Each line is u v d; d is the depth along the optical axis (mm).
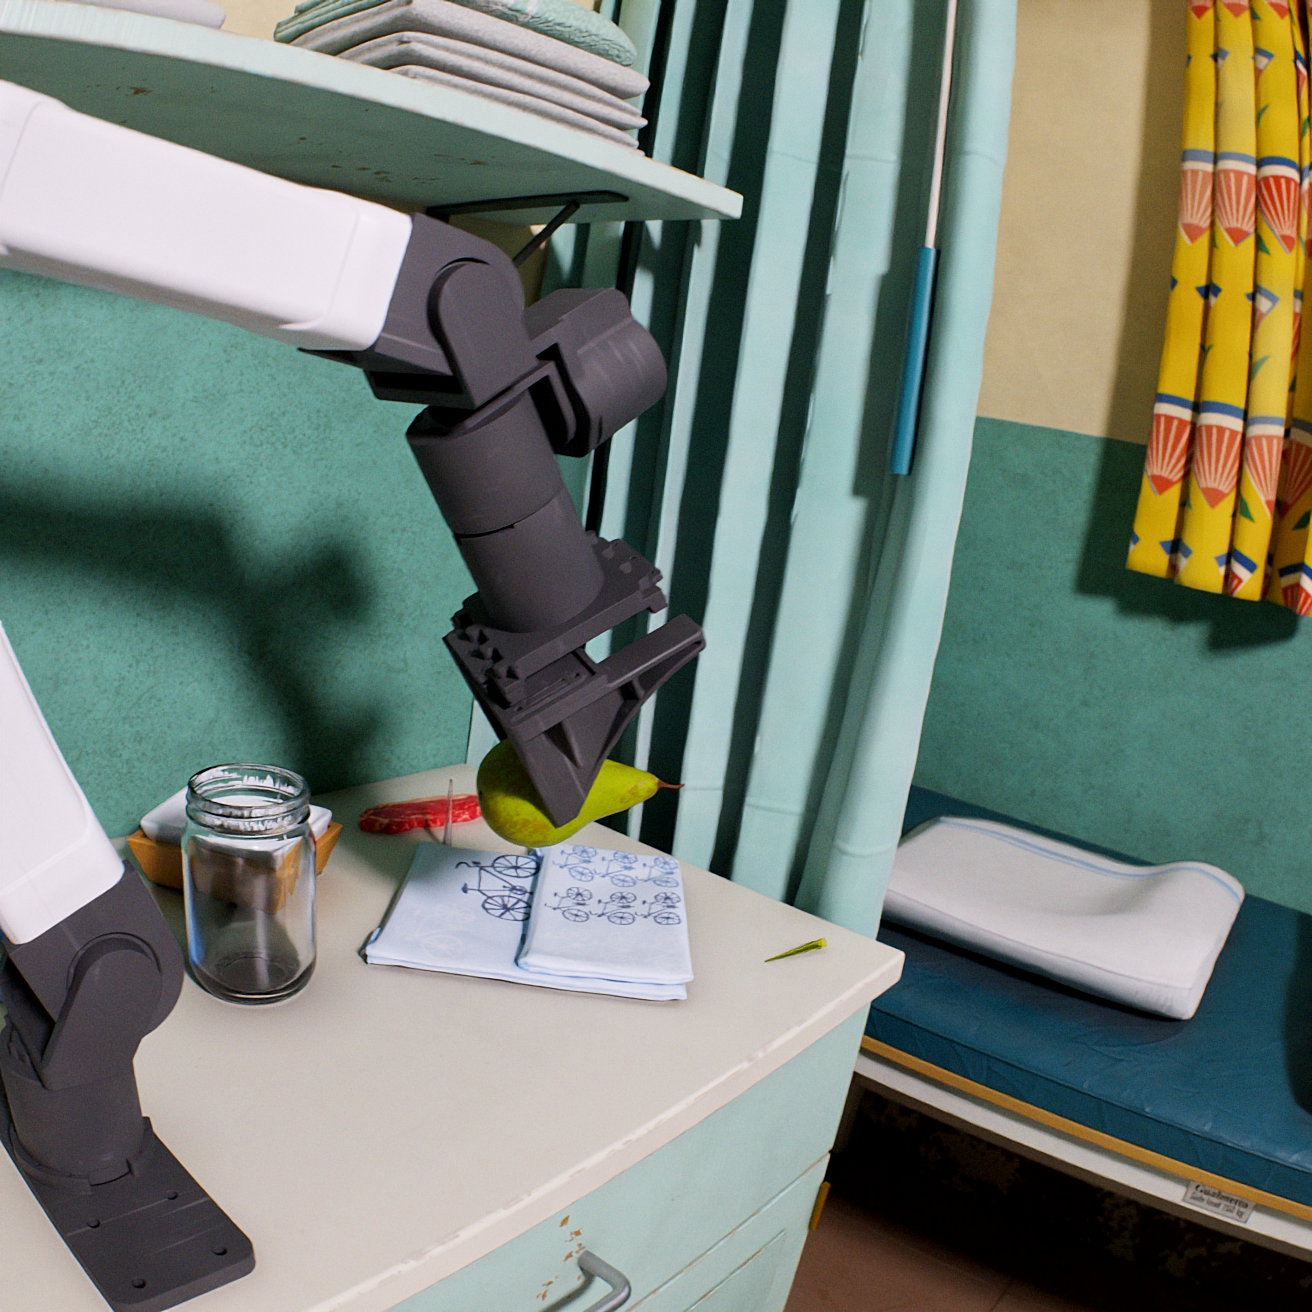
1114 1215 1454
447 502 451
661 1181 556
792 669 789
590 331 464
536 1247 474
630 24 807
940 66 670
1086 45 1274
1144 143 1256
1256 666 1276
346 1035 534
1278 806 1271
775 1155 677
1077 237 1348
